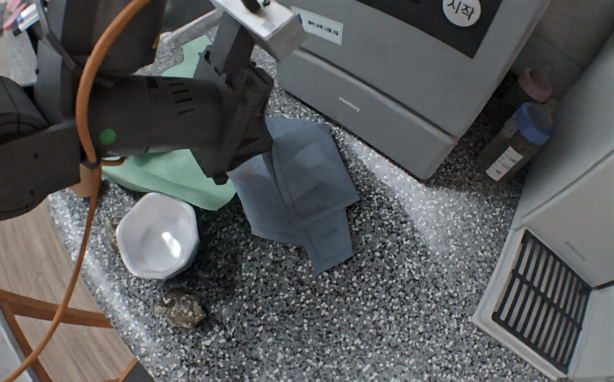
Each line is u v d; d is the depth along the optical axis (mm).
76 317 392
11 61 513
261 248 304
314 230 314
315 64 324
